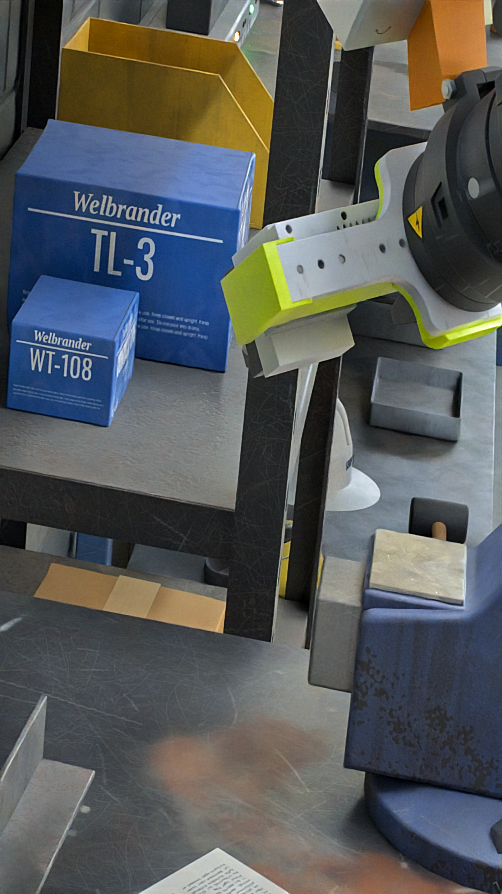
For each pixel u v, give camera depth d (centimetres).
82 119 230.9
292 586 265.4
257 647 163.5
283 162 160.4
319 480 261.5
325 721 155.2
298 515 263.0
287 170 160.5
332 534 378.7
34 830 137.0
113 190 189.7
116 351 177.8
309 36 157.8
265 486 167.0
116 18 317.9
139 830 139.5
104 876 134.5
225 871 136.6
